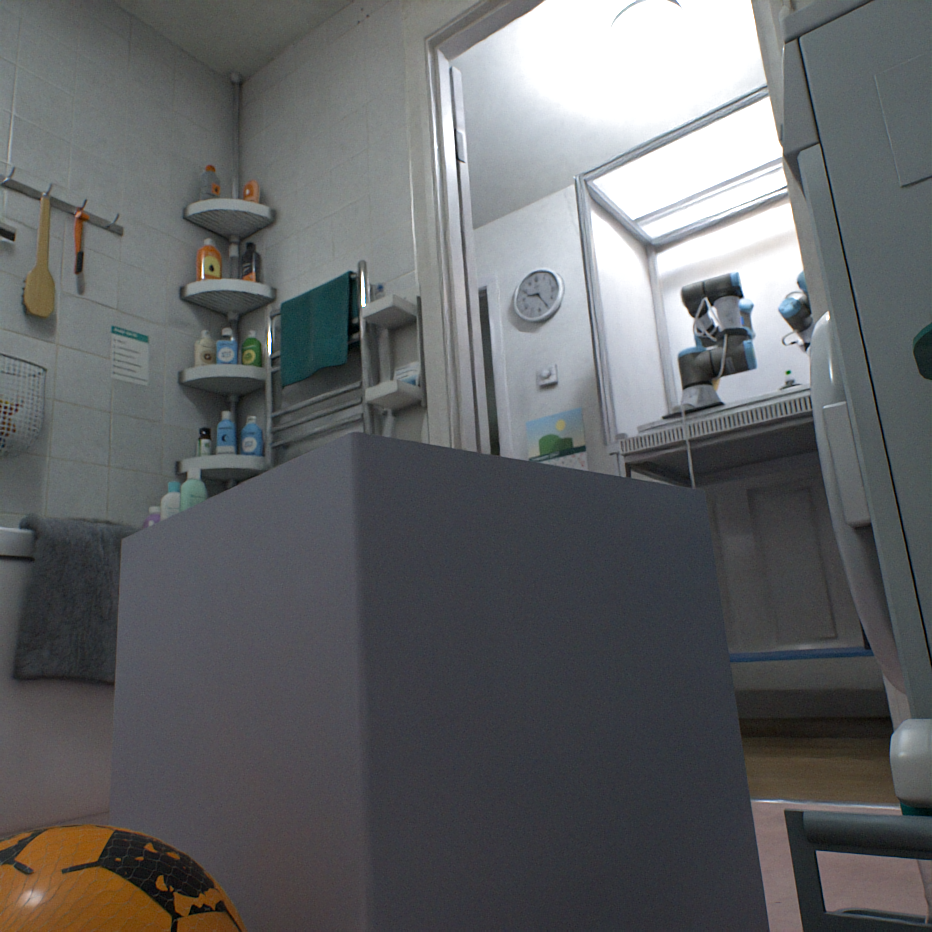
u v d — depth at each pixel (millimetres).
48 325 1944
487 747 468
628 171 3234
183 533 638
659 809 566
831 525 2538
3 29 2004
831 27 662
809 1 1479
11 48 2013
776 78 1483
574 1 2428
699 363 2212
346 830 413
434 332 1911
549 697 515
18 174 1959
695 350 2228
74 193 2080
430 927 412
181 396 2233
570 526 572
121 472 2029
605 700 553
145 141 2309
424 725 440
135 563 720
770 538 2651
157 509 1918
